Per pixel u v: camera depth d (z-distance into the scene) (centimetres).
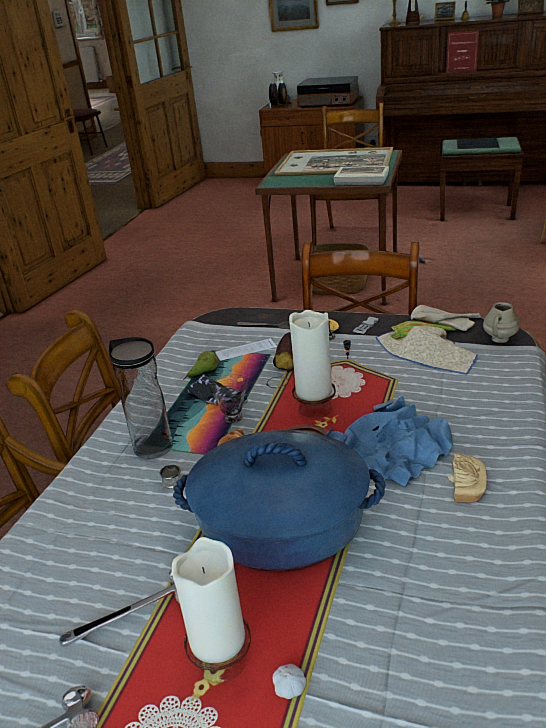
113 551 132.9
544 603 111.7
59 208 435.8
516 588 115.8
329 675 105.8
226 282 432.5
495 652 106.4
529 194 523.9
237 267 452.1
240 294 414.8
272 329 206.5
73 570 129.6
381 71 526.9
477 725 96.9
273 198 575.4
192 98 606.0
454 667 105.0
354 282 396.8
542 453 144.5
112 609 120.8
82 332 208.4
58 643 115.6
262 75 588.0
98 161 748.6
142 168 564.1
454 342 188.5
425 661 106.4
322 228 501.4
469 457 142.2
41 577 128.8
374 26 543.9
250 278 434.4
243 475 124.3
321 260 240.2
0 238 394.8
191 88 602.3
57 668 111.4
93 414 210.9
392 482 142.6
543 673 101.3
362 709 100.6
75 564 130.9
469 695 100.9
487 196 528.9
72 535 137.8
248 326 210.0
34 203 416.8
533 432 151.0
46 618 120.4
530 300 373.0
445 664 105.6
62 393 334.2
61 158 432.4
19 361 366.9
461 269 416.4
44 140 415.4
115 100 1109.4
